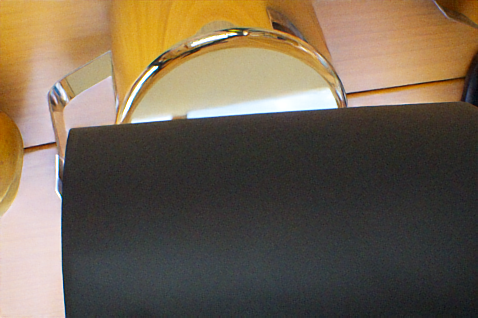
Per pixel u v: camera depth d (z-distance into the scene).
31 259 0.414
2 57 0.322
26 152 0.362
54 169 0.373
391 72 0.369
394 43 0.357
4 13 0.306
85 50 0.328
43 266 0.420
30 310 0.444
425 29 0.354
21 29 0.314
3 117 0.310
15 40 0.317
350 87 0.371
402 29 0.352
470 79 0.372
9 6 0.305
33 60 0.326
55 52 0.326
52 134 0.357
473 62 0.369
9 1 0.303
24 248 0.407
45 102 0.343
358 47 0.355
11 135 0.307
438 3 0.343
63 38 0.322
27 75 0.331
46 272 0.424
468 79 0.374
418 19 0.349
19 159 0.325
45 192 0.382
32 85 0.335
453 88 0.384
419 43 0.360
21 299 0.436
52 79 0.335
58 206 0.390
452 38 0.361
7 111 0.342
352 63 0.361
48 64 0.329
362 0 0.337
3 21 0.309
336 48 0.353
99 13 0.317
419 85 0.379
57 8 0.311
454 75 0.378
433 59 0.368
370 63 0.363
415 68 0.370
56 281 0.430
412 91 0.380
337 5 0.337
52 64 0.330
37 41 0.320
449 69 0.374
